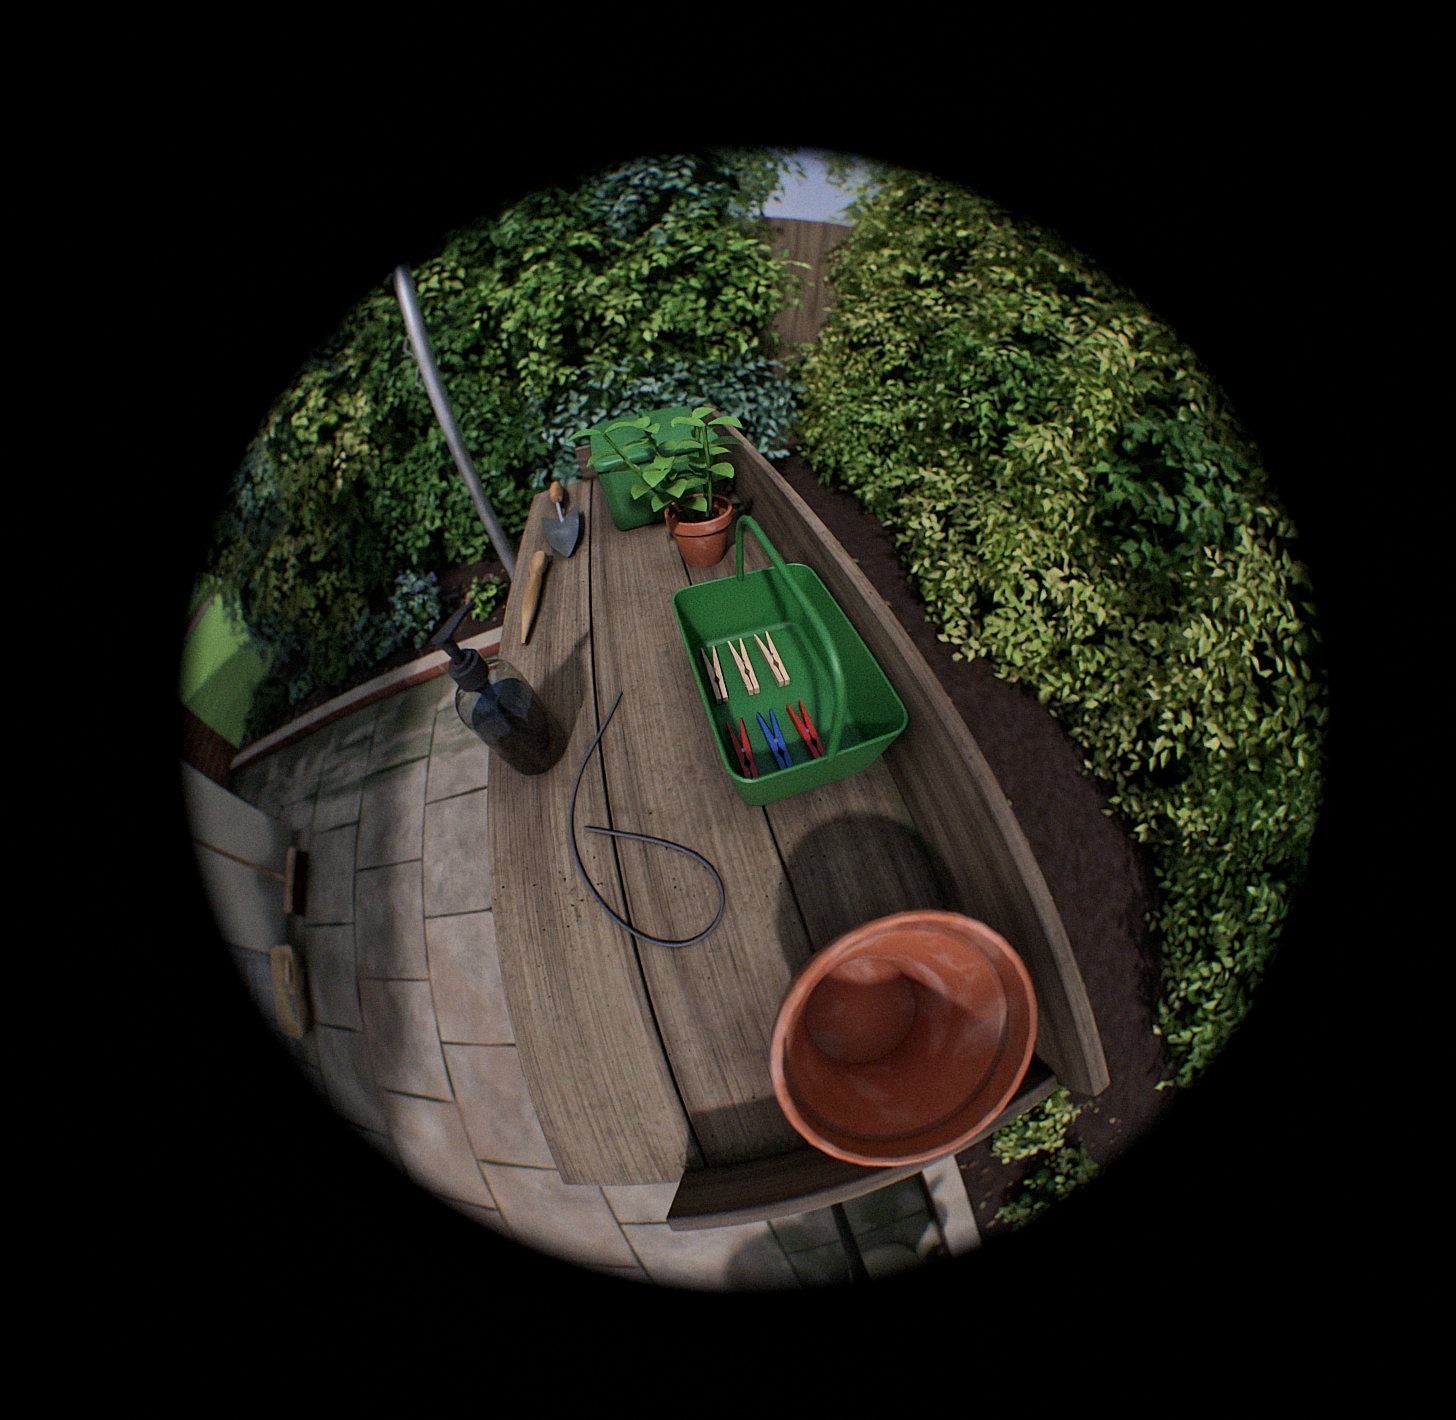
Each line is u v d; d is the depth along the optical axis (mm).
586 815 350
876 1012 252
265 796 1158
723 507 505
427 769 1286
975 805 241
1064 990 159
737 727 393
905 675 296
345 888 987
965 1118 127
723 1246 447
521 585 538
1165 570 727
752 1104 217
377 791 1226
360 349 738
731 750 380
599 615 490
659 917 303
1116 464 729
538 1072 221
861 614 340
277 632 1432
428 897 1022
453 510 1526
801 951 287
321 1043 591
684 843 337
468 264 722
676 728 399
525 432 1488
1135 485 658
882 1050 234
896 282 1074
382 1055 664
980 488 1269
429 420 1248
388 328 762
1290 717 351
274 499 900
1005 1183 460
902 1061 212
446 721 1408
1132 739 1021
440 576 1921
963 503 1306
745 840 338
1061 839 1058
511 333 1054
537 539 609
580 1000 261
